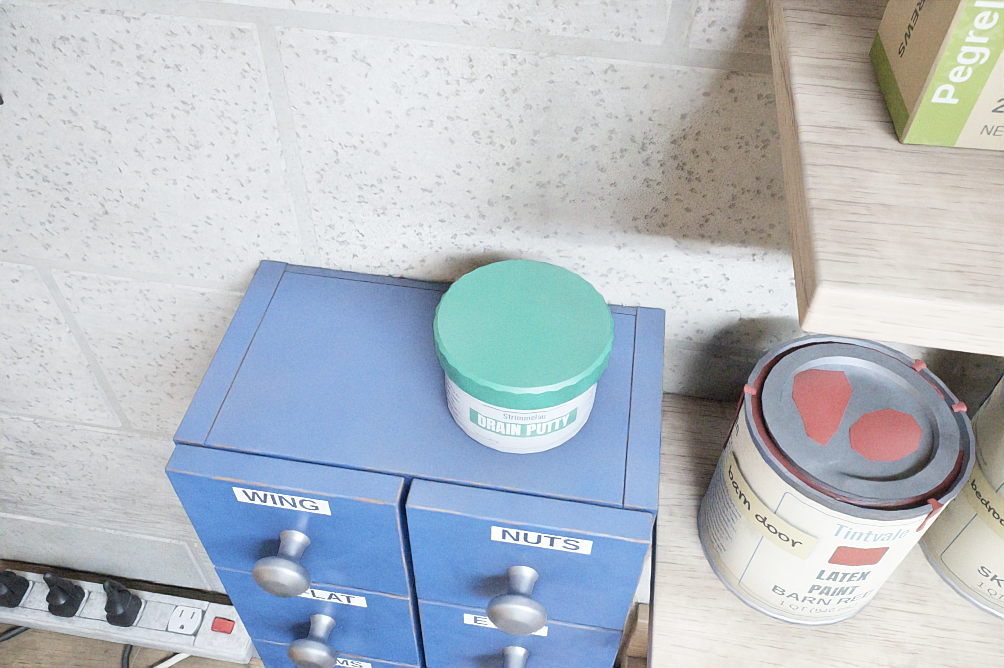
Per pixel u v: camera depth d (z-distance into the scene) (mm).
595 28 398
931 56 253
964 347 236
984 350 236
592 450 455
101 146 502
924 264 235
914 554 505
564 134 446
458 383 421
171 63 451
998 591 467
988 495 442
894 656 465
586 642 524
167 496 826
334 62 435
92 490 842
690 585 490
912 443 412
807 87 293
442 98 441
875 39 301
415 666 604
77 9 436
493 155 463
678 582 491
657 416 471
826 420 420
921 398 428
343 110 457
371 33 422
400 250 528
